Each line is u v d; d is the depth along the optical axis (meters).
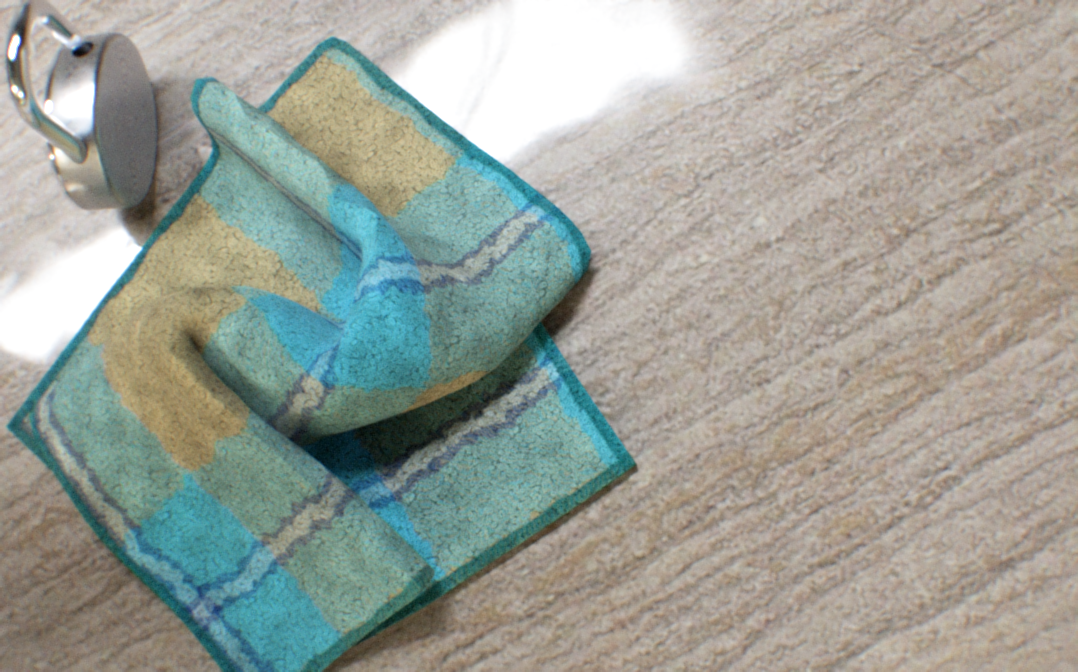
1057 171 0.396
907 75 0.403
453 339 0.367
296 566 0.381
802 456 0.389
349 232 0.373
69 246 0.416
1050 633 0.376
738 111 0.406
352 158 0.407
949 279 0.393
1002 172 0.397
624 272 0.401
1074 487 0.382
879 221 0.398
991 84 0.401
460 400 0.394
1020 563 0.380
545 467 0.390
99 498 0.387
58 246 0.416
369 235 0.361
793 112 0.404
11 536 0.403
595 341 0.399
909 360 0.391
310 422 0.367
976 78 0.402
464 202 0.400
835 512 0.386
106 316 0.407
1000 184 0.396
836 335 0.394
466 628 0.389
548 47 0.413
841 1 0.408
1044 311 0.390
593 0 0.414
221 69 0.420
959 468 0.385
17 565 0.402
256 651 0.388
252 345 0.357
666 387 0.395
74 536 0.402
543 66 0.412
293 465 0.361
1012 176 0.396
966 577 0.380
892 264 0.395
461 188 0.402
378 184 0.404
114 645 0.396
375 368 0.356
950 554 0.382
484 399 0.394
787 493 0.388
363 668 0.390
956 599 0.380
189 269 0.407
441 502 0.390
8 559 0.402
